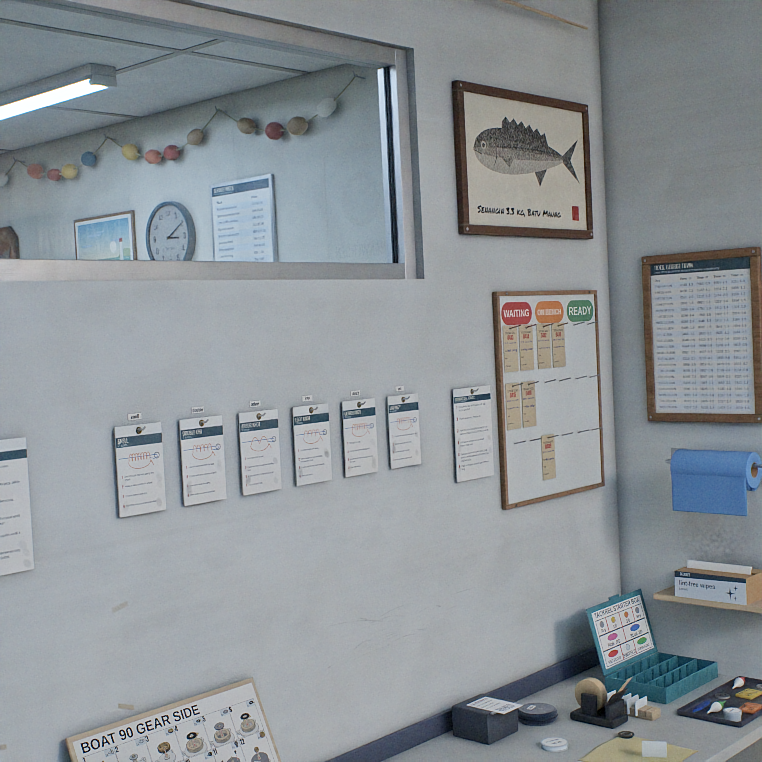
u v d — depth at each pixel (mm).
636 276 3398
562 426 3260
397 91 2822
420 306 2843
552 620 3243
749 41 3124
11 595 2045
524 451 3129
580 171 3331
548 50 3242
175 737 2243
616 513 3487
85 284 2157
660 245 3340
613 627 3214
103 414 2184
